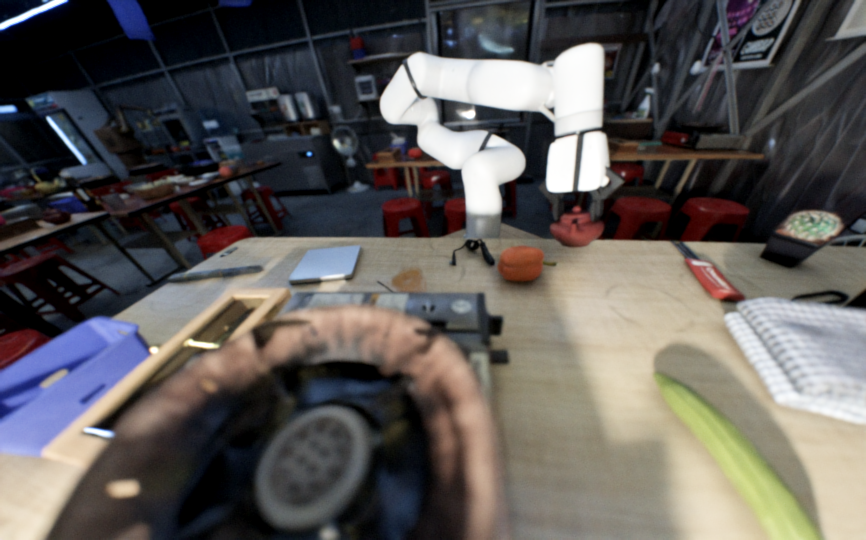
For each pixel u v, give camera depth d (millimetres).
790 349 263
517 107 433
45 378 317
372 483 231
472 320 299
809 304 297
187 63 3245
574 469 239
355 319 257
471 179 584
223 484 185
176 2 2837
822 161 2054
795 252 450
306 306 342
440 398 194
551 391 307
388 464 190
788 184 2333
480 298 331
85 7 2487
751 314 314
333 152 3643
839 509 191
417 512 148
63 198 1463
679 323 378
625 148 1475
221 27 2954
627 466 237
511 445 261
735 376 300
